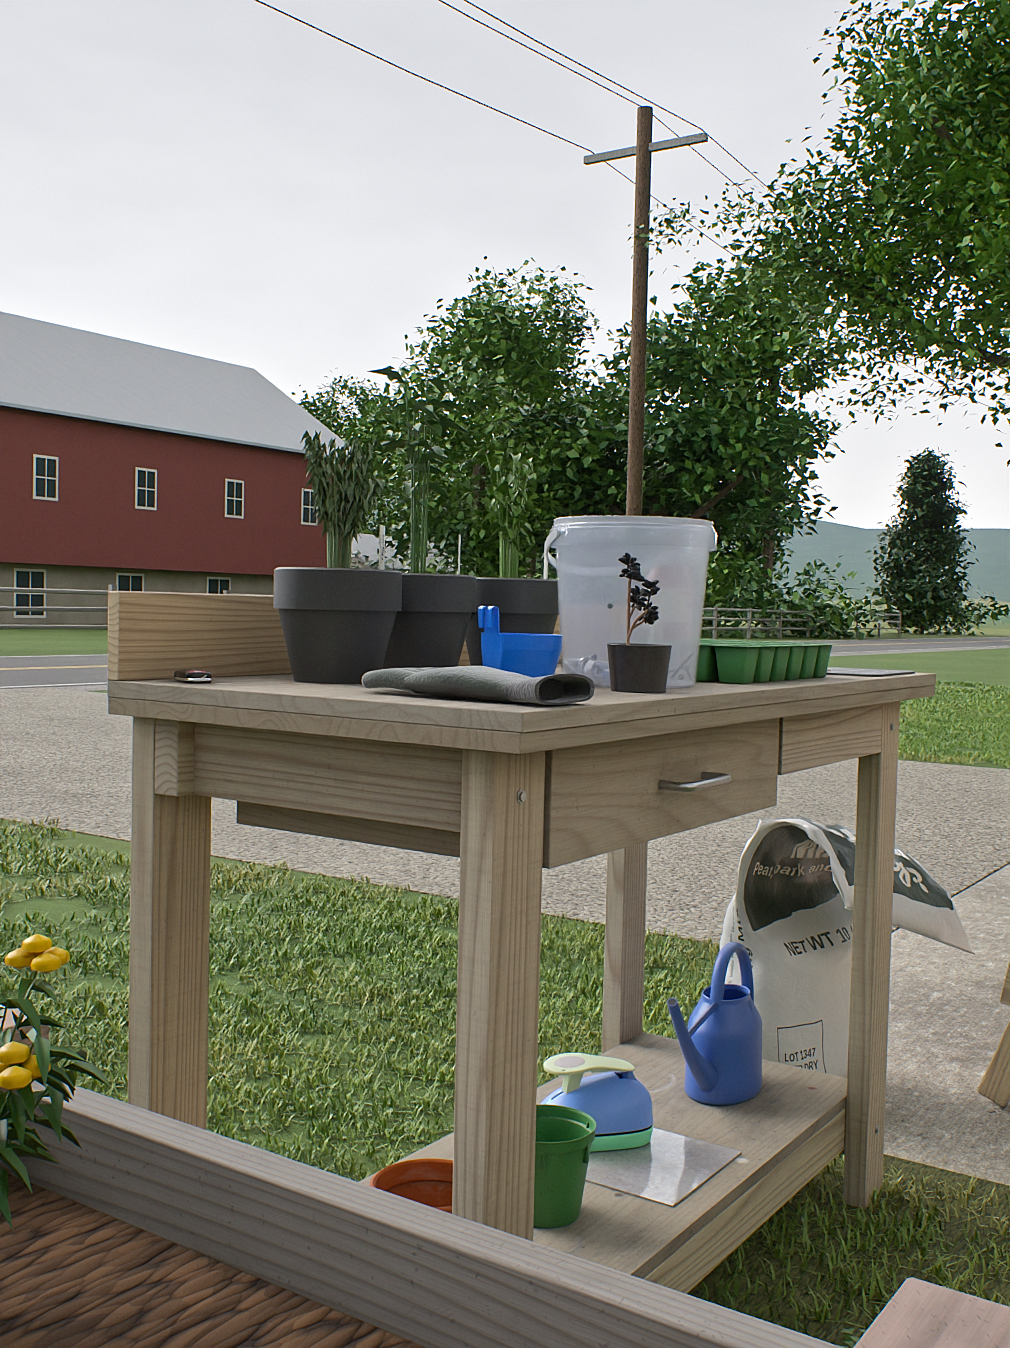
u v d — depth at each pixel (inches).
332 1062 110.76
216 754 58.17
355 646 59.87
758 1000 100.58
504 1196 50.52
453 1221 37.06
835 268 764.56
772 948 100.59
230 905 164.72
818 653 76.41
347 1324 37.31
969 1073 112.25
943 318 689.25
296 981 131.92
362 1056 111.71
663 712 55.34
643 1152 76.53
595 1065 77.05
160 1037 60.00
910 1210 86.05
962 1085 109.32
